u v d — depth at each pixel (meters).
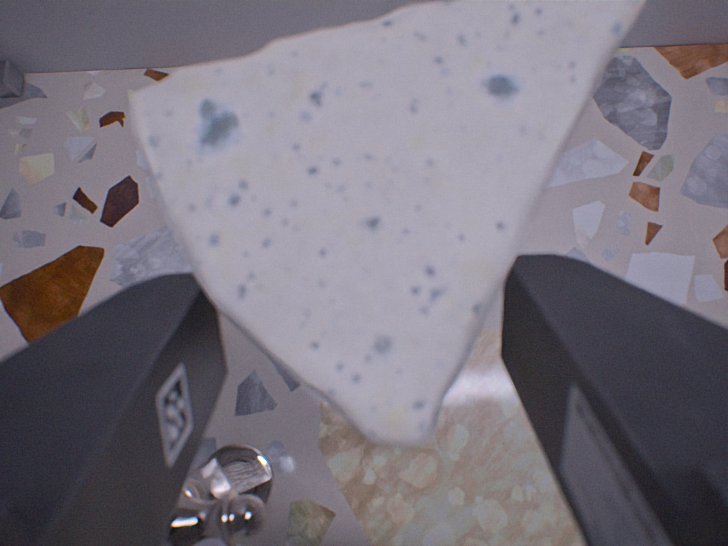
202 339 0.110
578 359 0.080
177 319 0.098
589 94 0.107
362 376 0.098
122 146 0.378
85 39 0.362
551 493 0.316
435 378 0.100
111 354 0.088
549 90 0.105
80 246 0.362
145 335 0.093
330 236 0.102
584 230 0.353
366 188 0.103
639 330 0.087
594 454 0.075
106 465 0.069
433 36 0.107
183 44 0.369
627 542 0.066
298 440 0.327
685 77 0.376
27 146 0.381
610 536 0.071
